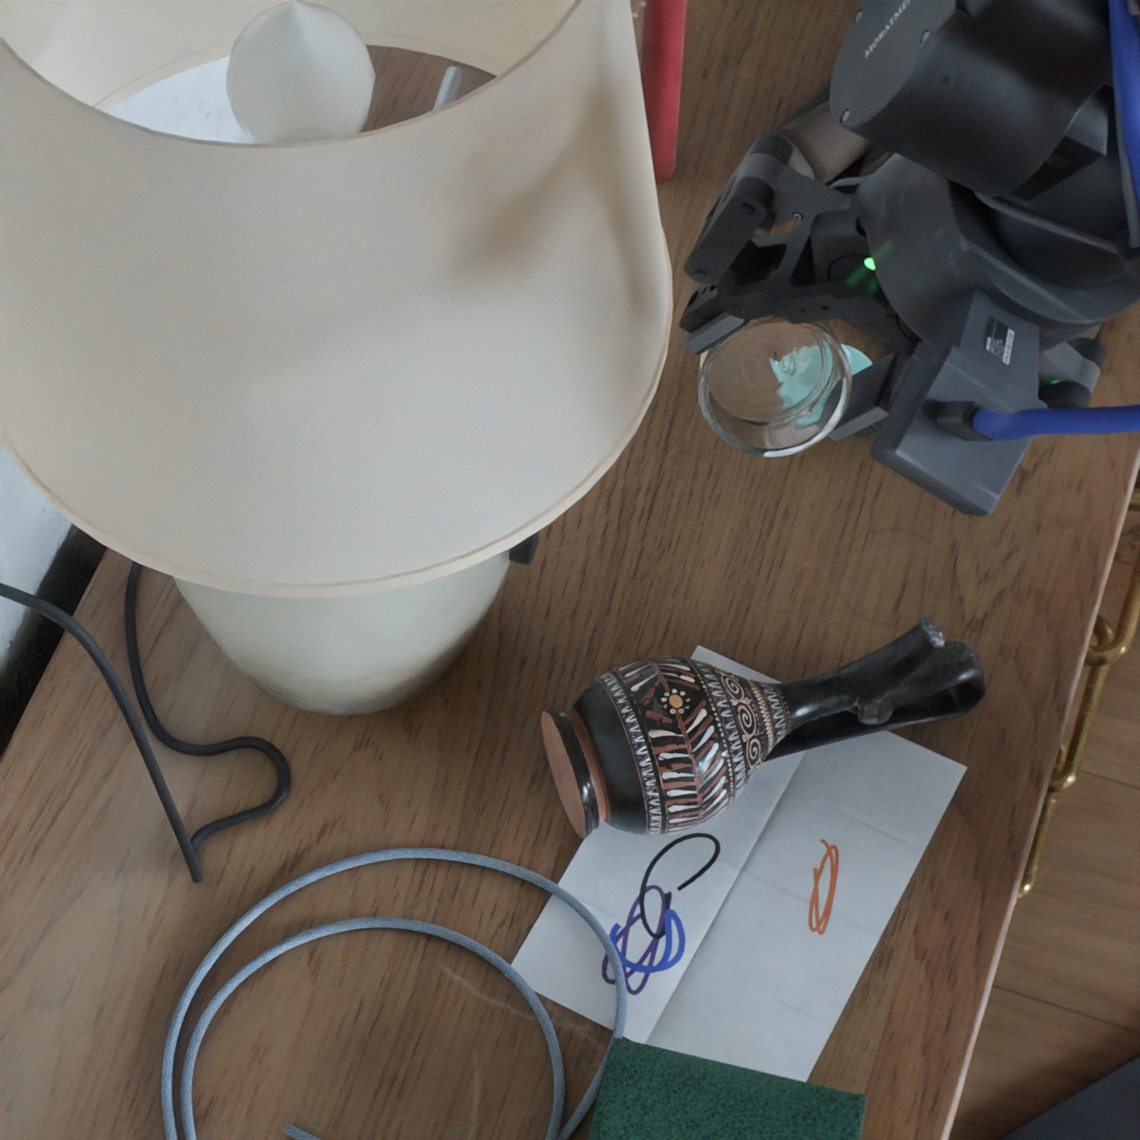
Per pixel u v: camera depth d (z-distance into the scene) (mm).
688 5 1344
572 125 809
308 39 853
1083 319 750
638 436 1209
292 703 1131
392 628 1050
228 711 1147
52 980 1086
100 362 857
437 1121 1046
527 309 844
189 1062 1059
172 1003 1078
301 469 866
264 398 841
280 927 1093
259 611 1049
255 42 860
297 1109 1051
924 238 756
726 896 1088
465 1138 1042
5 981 1087
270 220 781
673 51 1208
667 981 1070
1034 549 1167
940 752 1118
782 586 1164
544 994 1070
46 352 878
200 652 1163
